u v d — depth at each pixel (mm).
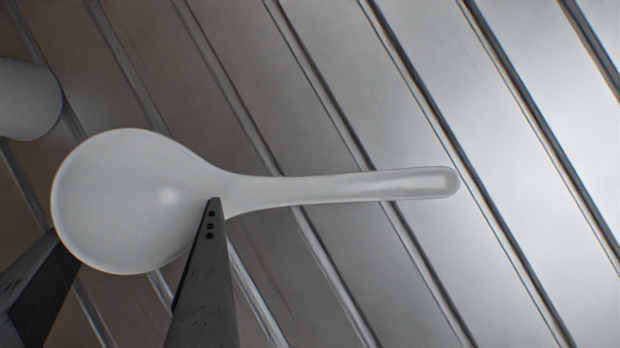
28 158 409
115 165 211
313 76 396
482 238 372
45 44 407
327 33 383
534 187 367
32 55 411
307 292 386
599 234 374
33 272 175
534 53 367
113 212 213
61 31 406
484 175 371
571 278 365
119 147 207
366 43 380
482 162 371
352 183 230
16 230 411
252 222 390
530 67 367
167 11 396
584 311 364
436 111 380
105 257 200
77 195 200
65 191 193
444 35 374
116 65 401
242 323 391
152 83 398
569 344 377
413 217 377
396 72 377
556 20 365
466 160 374
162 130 409
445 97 374
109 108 401
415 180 231
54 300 184
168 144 213
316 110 384
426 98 387
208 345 140
